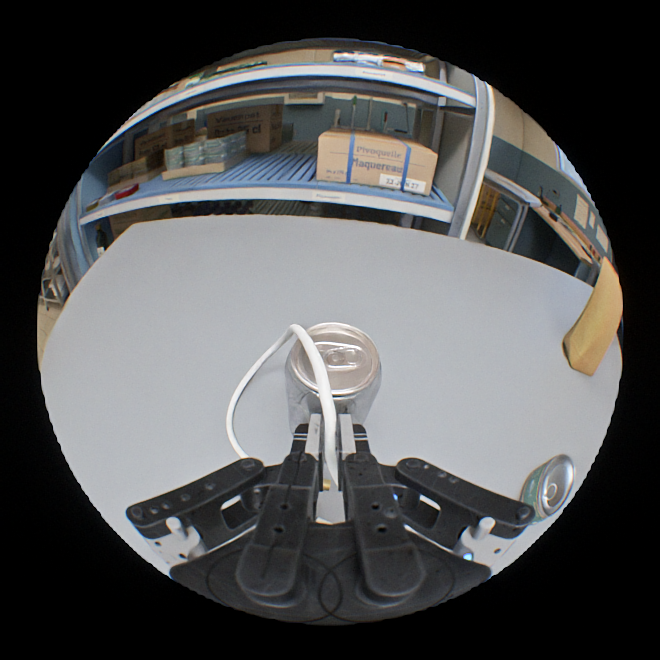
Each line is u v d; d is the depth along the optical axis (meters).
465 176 0.551
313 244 0.481
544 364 0.325
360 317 0.362
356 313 0.367
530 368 0.319
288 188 0.649
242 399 0.270
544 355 0.338
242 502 0.085
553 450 0.228
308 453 0.097
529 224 1.843
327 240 0.495
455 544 0.062
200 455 0.223
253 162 0.826
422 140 1.070
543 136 1.335
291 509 0.061
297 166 0.775
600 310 0.239
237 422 0.252
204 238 0.488
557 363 0.328
